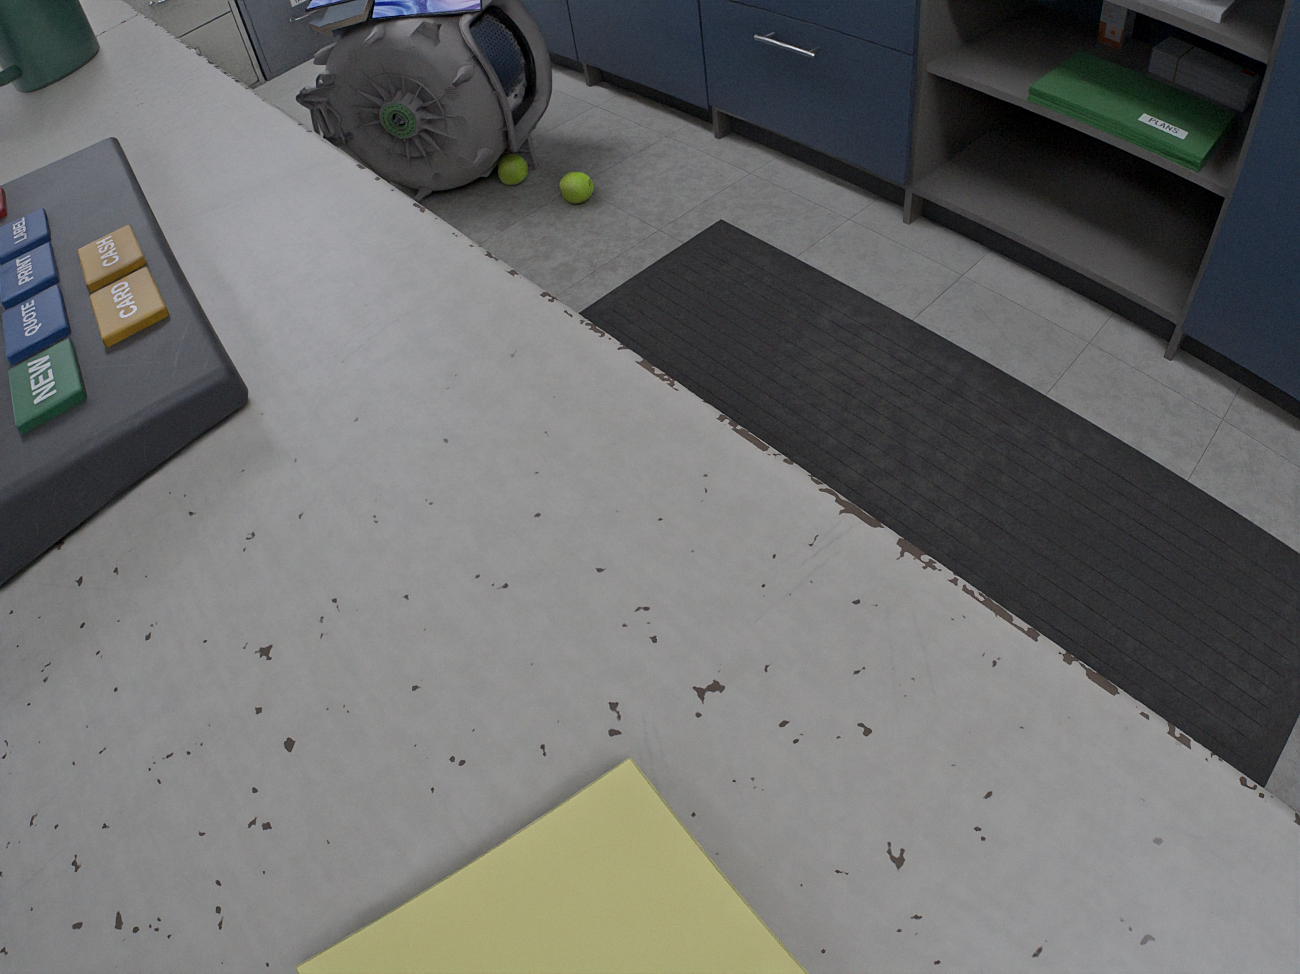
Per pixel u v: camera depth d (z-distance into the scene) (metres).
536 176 2.034
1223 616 1.101
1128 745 0.141
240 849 0.137
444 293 0.246
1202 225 1.579
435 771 0.149
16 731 0.152
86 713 0.156
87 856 0.133
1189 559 1.174
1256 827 0.125
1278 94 0.988
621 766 0.139
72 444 0.182
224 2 2.442
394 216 0.278
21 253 0.253
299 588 0.179
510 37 1.826
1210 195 1.653
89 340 0.214
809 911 0.128
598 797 0.135
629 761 0.140
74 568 0.185
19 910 0.125
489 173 1.949
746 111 1.912
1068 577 1.179
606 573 0.178
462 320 0.237
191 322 0.220
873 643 0.162
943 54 1.518
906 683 0.156
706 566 0.177
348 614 0.174
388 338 0.234
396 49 1.636
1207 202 1.635
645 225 1.851
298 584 0.179
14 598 0.178
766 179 1.943
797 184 1.920
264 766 0.149
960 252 1.715
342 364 0.229
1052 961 0.116
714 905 0.122
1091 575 1.176
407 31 1.618
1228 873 0.121
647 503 0.189
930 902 0.127
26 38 0.447
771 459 0.195
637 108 2.236
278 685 0.162
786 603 0.170
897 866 0.132
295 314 0.247
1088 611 1.137
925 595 0.168
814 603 0.169
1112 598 1.145
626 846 0.129
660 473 0.195
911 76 1.502
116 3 0.622
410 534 0.187
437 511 0.191
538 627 0.170
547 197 1.964
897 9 1.420
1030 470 1.314
